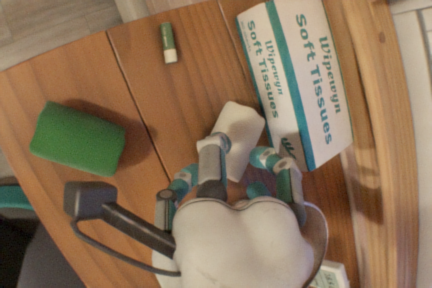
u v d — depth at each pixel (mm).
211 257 131
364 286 641
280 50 321
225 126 328
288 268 133
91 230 299
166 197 223
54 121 226
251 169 402
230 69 372
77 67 279
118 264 316
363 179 489
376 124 383
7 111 246
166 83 331
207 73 356
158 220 198
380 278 548
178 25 331
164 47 315
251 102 393
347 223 542
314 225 366
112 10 1067
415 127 427
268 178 420
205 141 205
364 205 512
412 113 422
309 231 375
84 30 1021
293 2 328
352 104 441
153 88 323
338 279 402
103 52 291
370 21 343
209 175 170
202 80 354
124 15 1008
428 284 513
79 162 242
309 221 371
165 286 154
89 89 288
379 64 357
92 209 131
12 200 736
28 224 753
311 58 348
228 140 249
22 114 254
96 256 303
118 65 302
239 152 323
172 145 341
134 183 321
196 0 694
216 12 355
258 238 141
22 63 249
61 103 274
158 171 335
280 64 330
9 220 722
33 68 256
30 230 756
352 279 585
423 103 396
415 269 526
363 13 333
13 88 247
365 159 466
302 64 341
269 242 139
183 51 338
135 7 934
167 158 339
